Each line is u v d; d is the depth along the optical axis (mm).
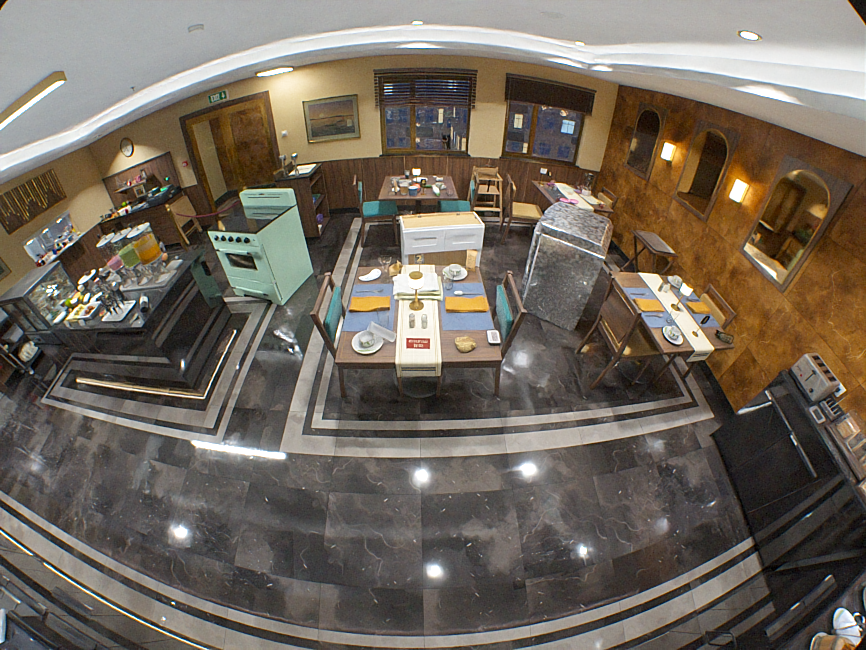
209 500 1583
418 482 1811
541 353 2588
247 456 1859
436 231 2635
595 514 1590
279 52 2319
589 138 3734
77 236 3025
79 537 1083
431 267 2179
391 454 1947
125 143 3075
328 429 2063
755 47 624
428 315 1819
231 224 2548
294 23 1554
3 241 1702
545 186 3692
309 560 1411
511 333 1787
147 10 575
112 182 3469
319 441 1992
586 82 3109
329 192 4379
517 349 2621
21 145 1292
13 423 1531
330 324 1754
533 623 1147
